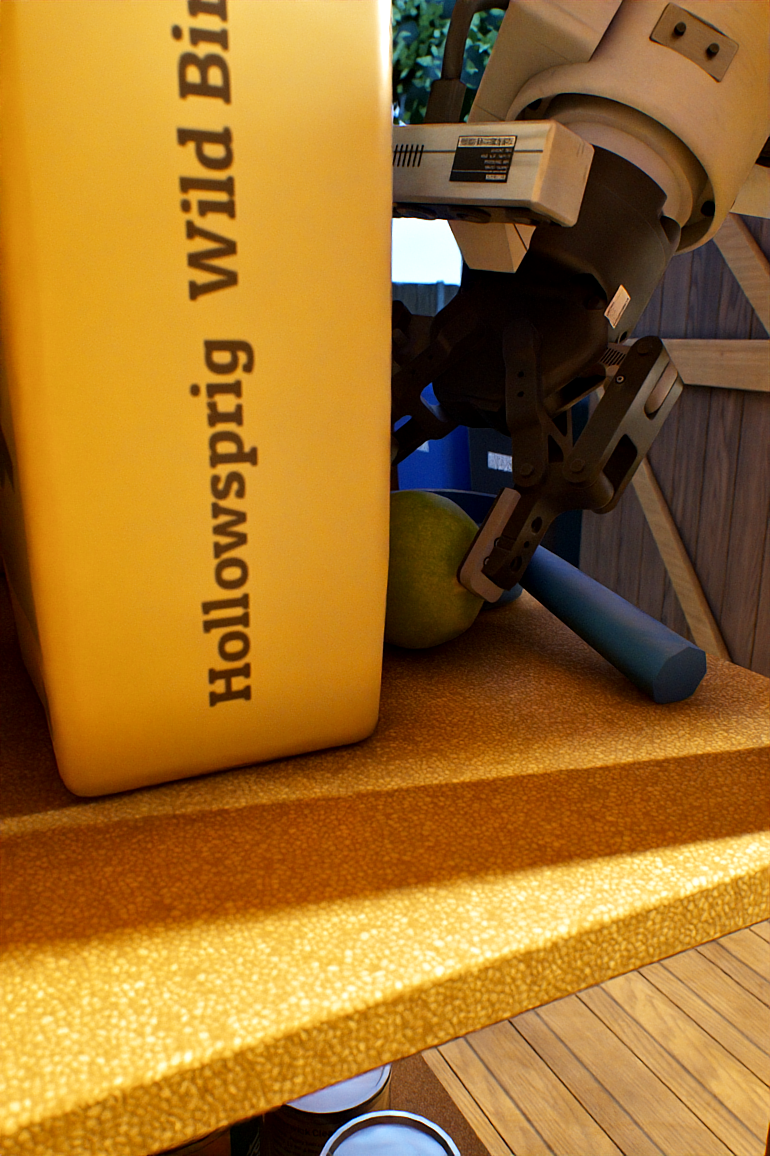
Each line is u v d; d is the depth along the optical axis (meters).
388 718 0.297
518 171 0.280
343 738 0.271
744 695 0.318
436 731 0.288
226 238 0.217
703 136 0.329
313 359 0.234
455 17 0.307
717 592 1.882
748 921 0.219
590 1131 1.183
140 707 0.238
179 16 0.202
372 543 0.255
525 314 0.352
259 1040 0.163
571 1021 1.373
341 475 0.246
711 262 1.839
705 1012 1.392
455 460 3.034
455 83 0.309
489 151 0.287
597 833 0.229
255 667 0.250
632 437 0.315
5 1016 0.167
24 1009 0.169
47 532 0.216
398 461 0.389
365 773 0.260
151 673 0.237
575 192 0.288
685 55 0.327
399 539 0.329
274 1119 0.525
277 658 0.252
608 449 0.307
